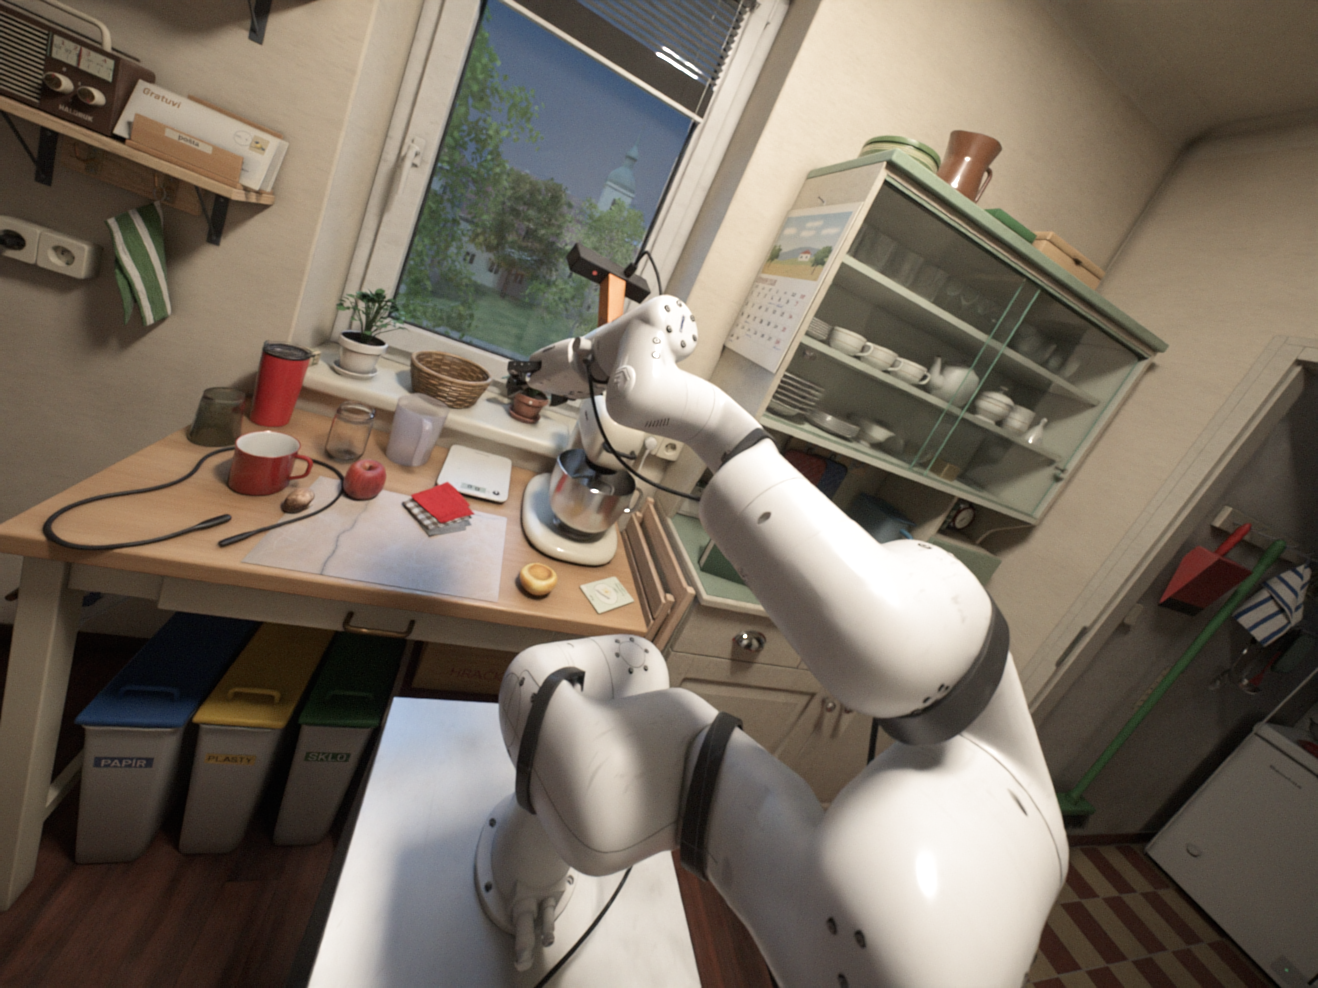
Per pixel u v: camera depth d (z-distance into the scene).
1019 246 1.049
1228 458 1.184
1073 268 1.213
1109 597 1.281
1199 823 1.910
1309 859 1.674
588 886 0.503
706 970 1.062
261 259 0.968
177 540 0.643
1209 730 1.858
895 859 0.195
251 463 0.754
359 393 1.076
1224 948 1.736
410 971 0.398
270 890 0.903
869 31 1.116
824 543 0.256
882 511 1.420
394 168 1.169
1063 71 1.276
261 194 0.892
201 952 0.806
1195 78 1.281
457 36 1.094
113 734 0.756
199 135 0.805
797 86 1.117
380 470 0.881
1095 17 1.221
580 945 0.431
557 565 0.939
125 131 0.770
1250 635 1.655
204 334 0.986
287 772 1.079
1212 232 1.342
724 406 0.458
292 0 0.850
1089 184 1.421
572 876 0.498
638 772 0.296
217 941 0.823
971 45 1.189
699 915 1.154
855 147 1.202
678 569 1.080
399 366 1.301
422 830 0.489
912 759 0.246
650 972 0.460
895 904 0.183
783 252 1.157
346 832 0.624
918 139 1.237
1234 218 1.309
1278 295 1.185
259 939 0.844
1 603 1.061
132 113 0.773
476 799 0.535
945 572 0.265
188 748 0.881
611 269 0.556
